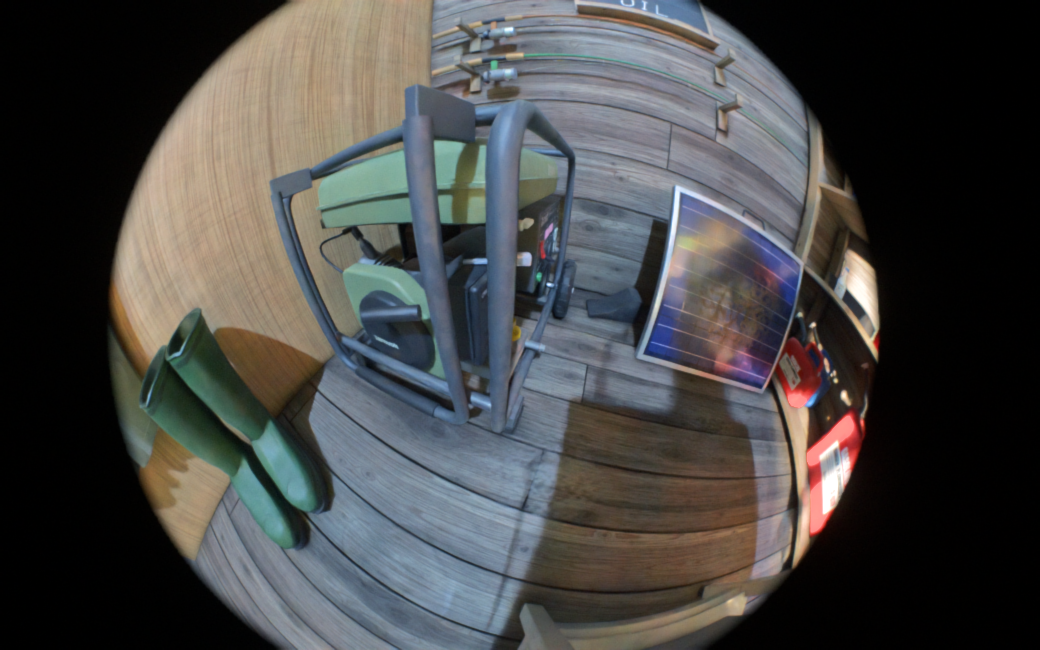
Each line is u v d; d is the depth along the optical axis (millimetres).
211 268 195
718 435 361
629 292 725
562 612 146
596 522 289
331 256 534
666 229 607
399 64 356
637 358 611
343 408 483
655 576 155
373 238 666
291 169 304
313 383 533
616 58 265
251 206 248
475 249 540
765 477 193
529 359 496
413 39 298
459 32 317
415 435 448
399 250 805
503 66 425
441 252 165
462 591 195
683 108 287
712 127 267
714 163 353
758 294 355
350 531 256
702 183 429
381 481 356
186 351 103
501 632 120
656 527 245
